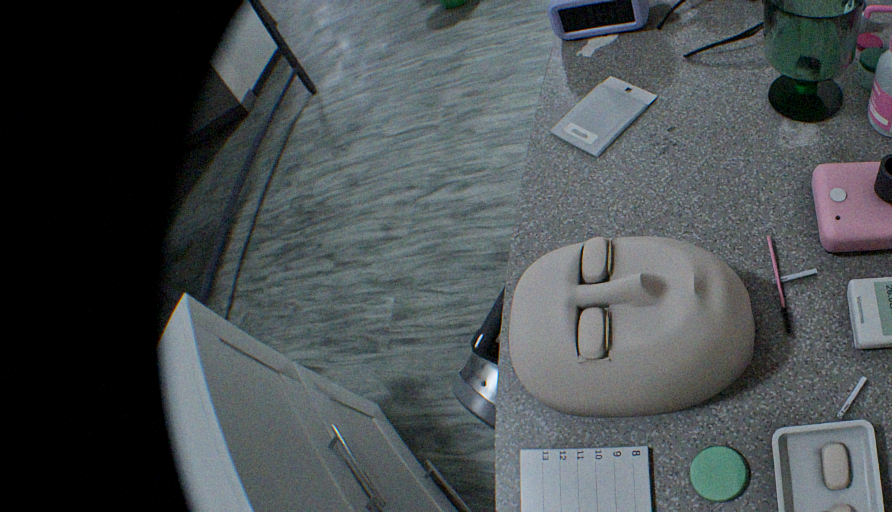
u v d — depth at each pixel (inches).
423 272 55.20
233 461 17.60
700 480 17.77
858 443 18.42
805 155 23.23
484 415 36.64
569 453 18.02
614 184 22.60
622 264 16.88
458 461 47.18
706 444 18.51
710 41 26.24
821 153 23.29
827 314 20.40
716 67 25.41
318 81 71.62
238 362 25.21
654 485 17.92
